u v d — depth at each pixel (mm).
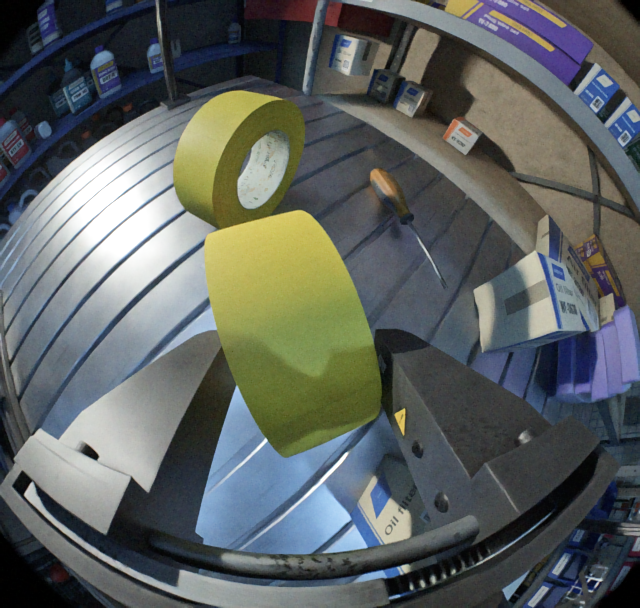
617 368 125
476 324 244
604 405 330
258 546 115
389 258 253
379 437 179
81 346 143
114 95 370
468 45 280
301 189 269
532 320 165
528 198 565
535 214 532
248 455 157
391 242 263
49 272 153
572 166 405
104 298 169
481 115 543
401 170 328
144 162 247
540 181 526
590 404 240
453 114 614
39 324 127
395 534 88
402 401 66
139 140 267
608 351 146
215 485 138
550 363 244
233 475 143
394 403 72
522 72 166
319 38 328
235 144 126
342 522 140
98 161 236
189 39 566
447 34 270
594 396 148
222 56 579
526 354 245
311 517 138
